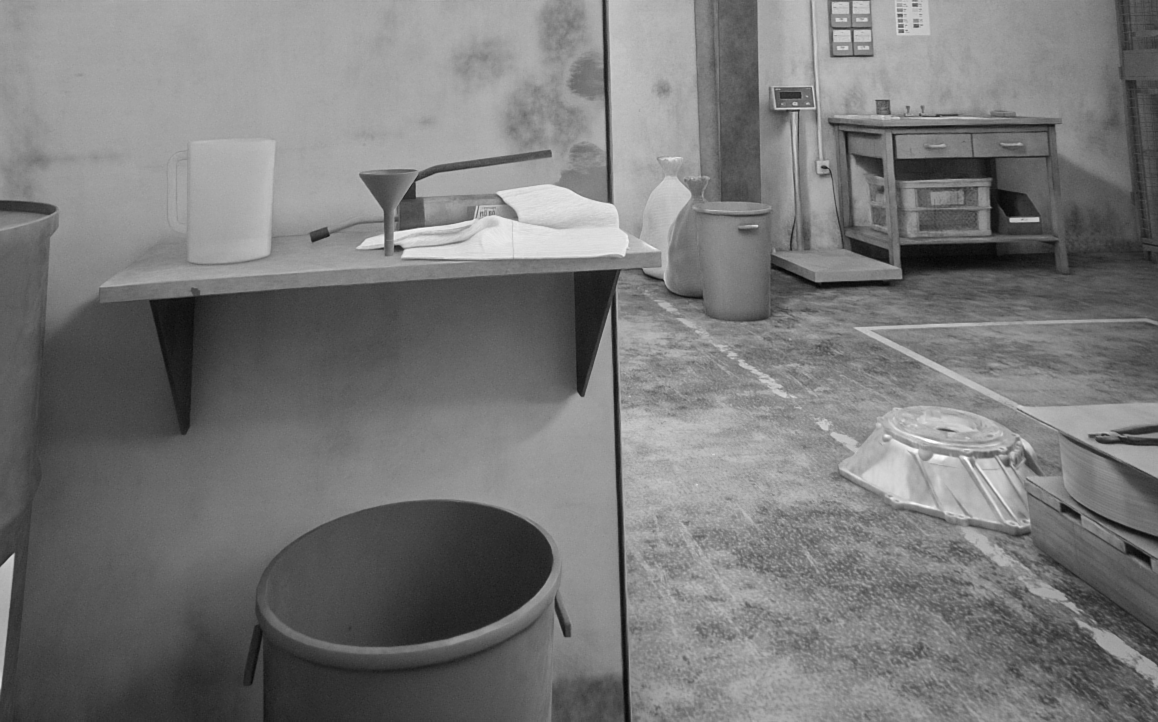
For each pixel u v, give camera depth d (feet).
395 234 4.388
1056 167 17.337
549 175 4.999
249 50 4.798
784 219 18.387
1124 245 19.517
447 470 4.787
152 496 4.559
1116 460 6.683
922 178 18.505
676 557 7.128
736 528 7.562
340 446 4.712
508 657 3.489
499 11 5.030
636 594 6.649
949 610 6.517
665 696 5.630
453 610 4.351
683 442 9.277
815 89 18.693
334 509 4.684
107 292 3.687
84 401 4.544
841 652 6.042
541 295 4.938
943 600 6.630
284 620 3.980
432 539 4.400
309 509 4.666
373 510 4.365
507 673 3.485
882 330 13.307
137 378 4.588
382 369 4.774
